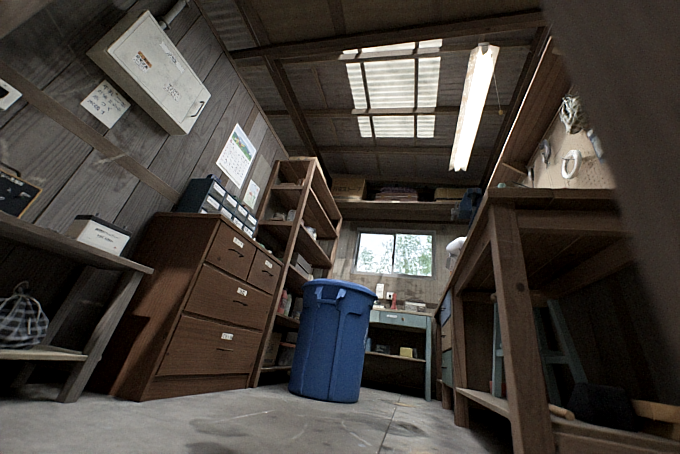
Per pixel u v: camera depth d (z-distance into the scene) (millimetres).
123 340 1096
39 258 993
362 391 2390
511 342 705
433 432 1242
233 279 1435
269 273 1723
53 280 1033
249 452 688
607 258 1071
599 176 1196
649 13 132
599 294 1222
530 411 631
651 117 129
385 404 1852
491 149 3158
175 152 1533
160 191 1449
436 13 1575
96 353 909
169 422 814
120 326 1131
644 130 133
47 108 1000
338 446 842
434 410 1937
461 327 1711
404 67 2550
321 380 1623
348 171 4165
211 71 1776
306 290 1976
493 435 1393
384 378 2883
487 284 1717
